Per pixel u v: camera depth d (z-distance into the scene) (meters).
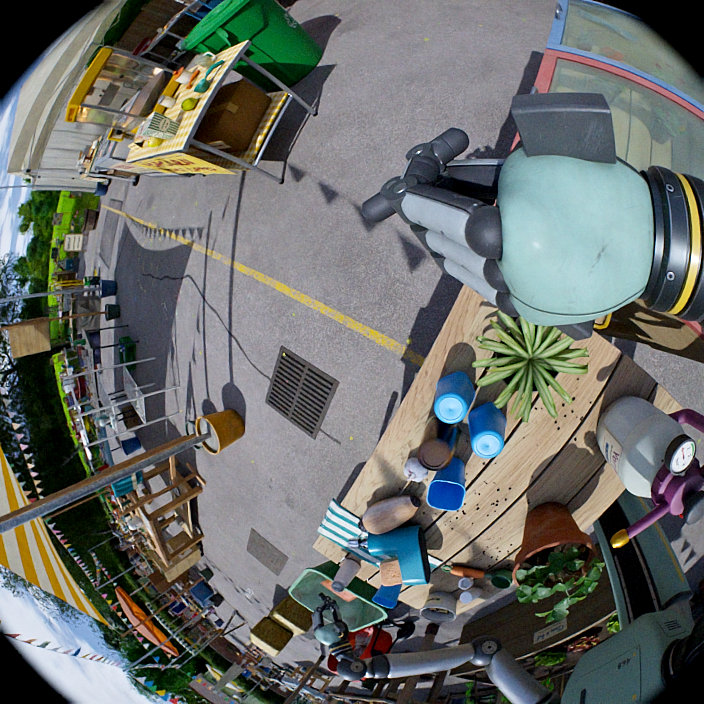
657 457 0.182
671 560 0.217
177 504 2.200
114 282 2.816
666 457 0.149
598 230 0.052
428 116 0.946
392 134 1.047
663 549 0.266
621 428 0.269
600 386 0.343
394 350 1.289
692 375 0.618
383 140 1.074
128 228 2.504
